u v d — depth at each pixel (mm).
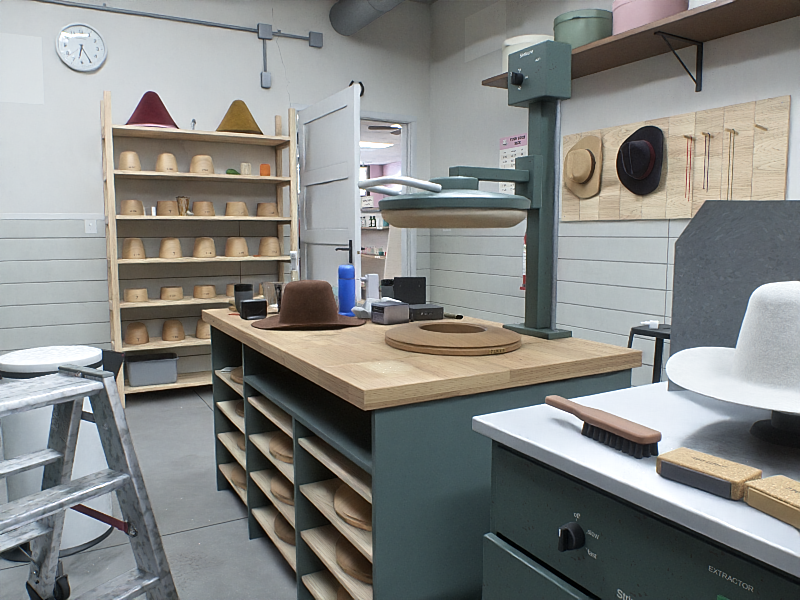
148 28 4113
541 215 1896
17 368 2034
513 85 1907
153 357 4280
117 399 1527
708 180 3047
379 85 4998
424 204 1576
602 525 858
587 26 3297
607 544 852
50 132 3890
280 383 2073
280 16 4546
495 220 1596
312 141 4495
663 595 773
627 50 3197
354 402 1307
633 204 3456
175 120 4258
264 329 2064
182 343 4097
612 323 3661
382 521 1327
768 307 894
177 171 4101
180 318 4402
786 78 2703
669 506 730
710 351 1101
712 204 1132
